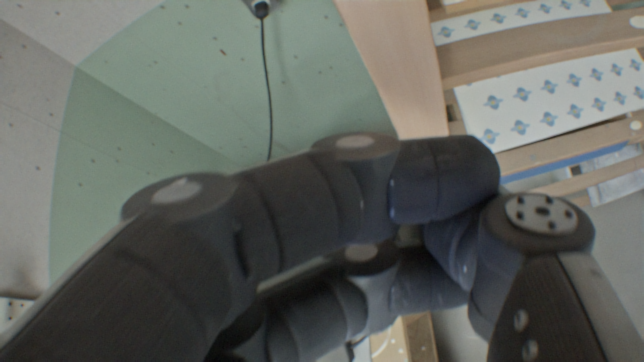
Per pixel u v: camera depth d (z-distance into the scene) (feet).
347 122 4.168
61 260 1.959
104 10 1.970
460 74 0.912
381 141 0.281
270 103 2.627
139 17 2.153
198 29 2.434
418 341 3.801
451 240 0.276
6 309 1.379
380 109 3.996
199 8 2.243
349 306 0.283
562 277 0.169
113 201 2.599
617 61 1.668
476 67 0.901
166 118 3.440
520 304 0.175
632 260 3.610
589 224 0.209
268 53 2.855
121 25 2.163
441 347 4.275
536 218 0.220
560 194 2.643
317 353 0.272
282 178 0.231
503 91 1.895
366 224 0.271
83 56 2.305
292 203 0.225
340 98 3.673
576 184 2.609
